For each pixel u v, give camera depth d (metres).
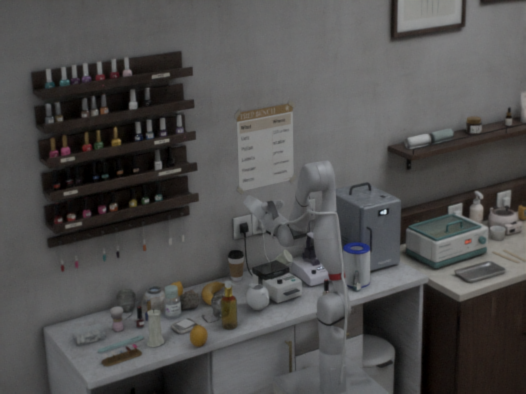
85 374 3.168
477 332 3.856
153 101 3.502
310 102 3.884
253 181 3.831
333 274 3.233
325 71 3.885
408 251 4.093
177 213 3.669
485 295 3.827
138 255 3.639
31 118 3.288
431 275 3.921
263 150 3.818
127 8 3.374
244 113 3.730
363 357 3.915
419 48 4.114
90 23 3.316
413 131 4.211
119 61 3.394
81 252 3.511
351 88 3.975
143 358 3.258
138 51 3.435
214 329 3.441
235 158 3.761
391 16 3.993
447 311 3.845
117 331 3.440
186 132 3.513
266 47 3.712
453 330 3.833
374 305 4.153
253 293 3.538
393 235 3.857
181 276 3.763
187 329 3.417
